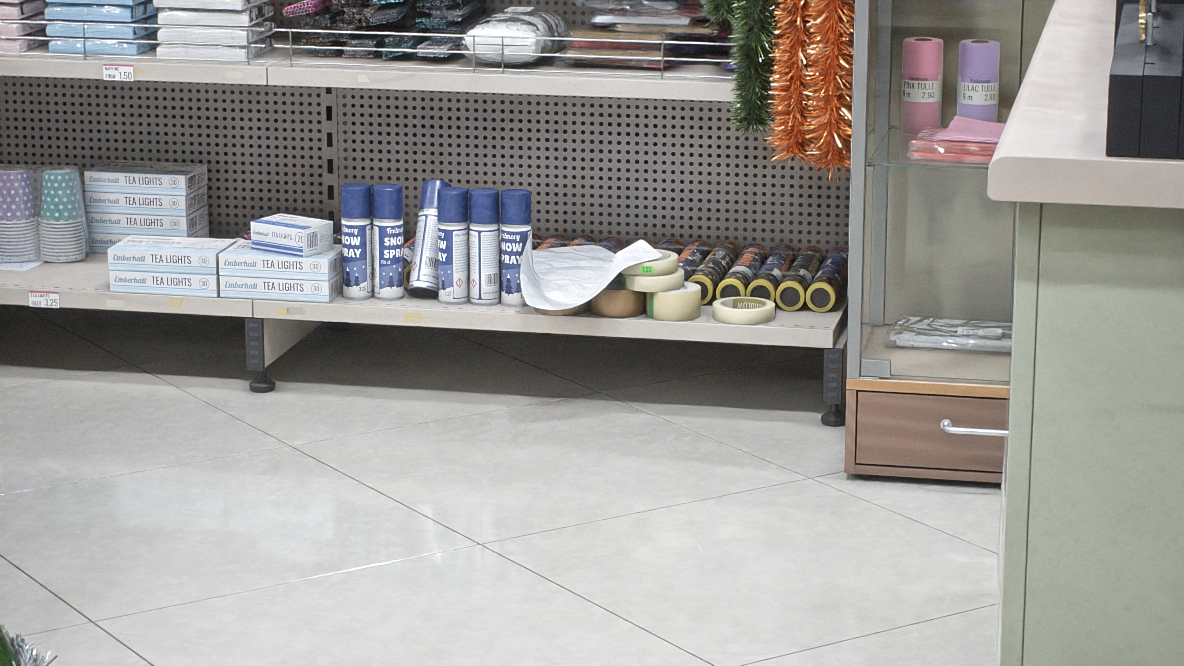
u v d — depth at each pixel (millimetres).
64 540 4026
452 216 4682
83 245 5061
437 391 4824
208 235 5178
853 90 4276
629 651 3590
